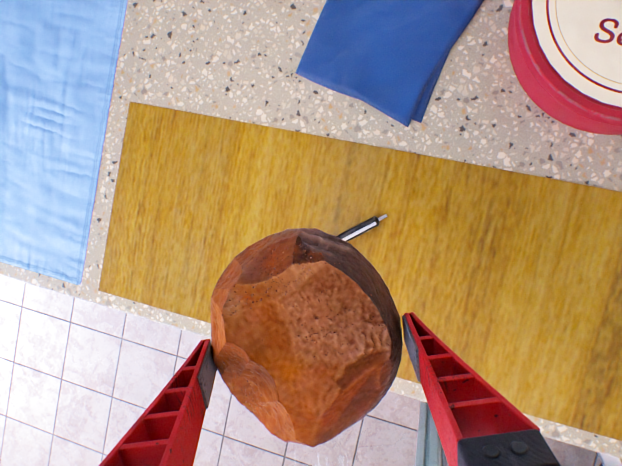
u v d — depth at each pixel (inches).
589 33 14.31
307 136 19.28
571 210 17.11
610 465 43.81
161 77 20.73
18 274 22.96
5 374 66.51
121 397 62.18
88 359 63.14
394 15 18.20
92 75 21.49
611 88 14.23
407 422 53.54
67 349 63.86
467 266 18.04
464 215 17.98
